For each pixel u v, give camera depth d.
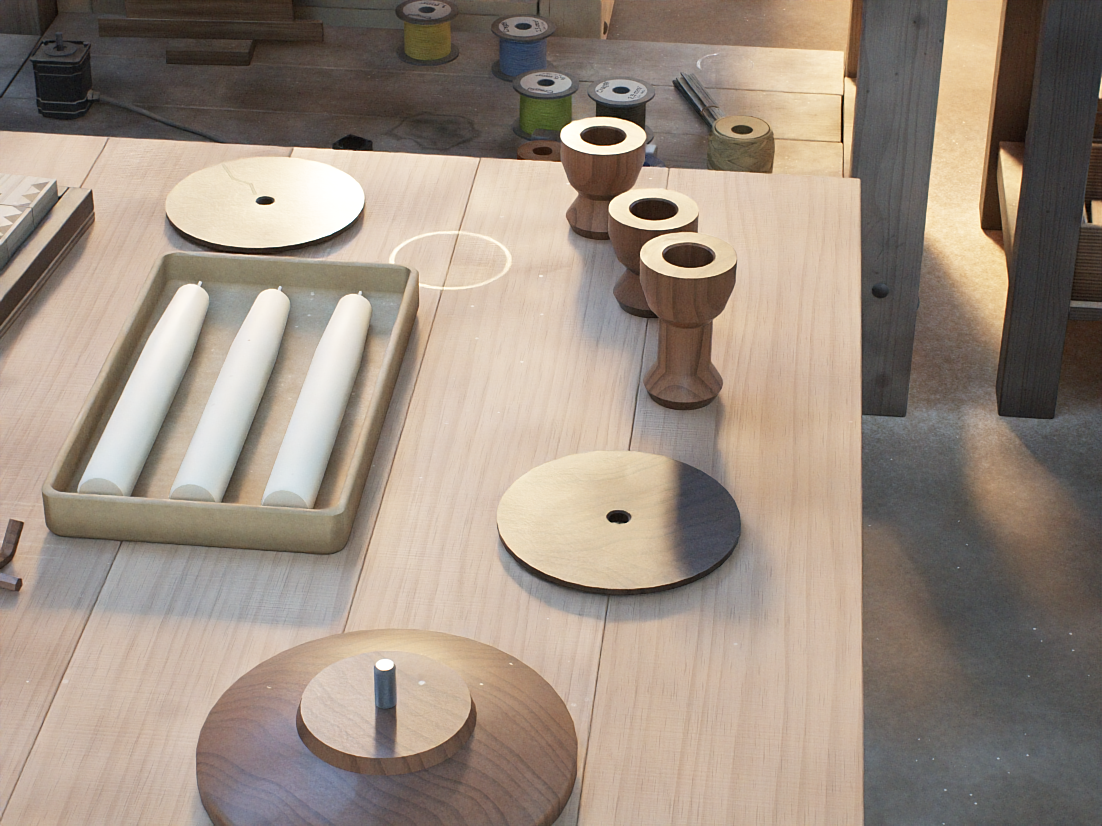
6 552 0.992
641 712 0.917
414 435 1.077
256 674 0.909
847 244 1.230
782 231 1.241
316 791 0.845
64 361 1.127
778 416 1.093
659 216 1.165
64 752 0.894
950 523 2.504
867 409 2.672
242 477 1.040
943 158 3.212
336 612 0.967
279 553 1.001
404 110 2.853
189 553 1.000
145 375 1.069
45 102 2.806
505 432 1.079
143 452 1.032
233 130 2.803
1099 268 2.588
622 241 1.144
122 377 1.102
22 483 1.042
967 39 3.539
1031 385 2.653
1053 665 2.308
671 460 1.051
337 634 0.934
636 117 2.766
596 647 0.950
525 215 1.253
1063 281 2.583
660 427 1.084
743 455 1.066
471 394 1.106
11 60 2.960
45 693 0.923
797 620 0.966
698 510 1.019
